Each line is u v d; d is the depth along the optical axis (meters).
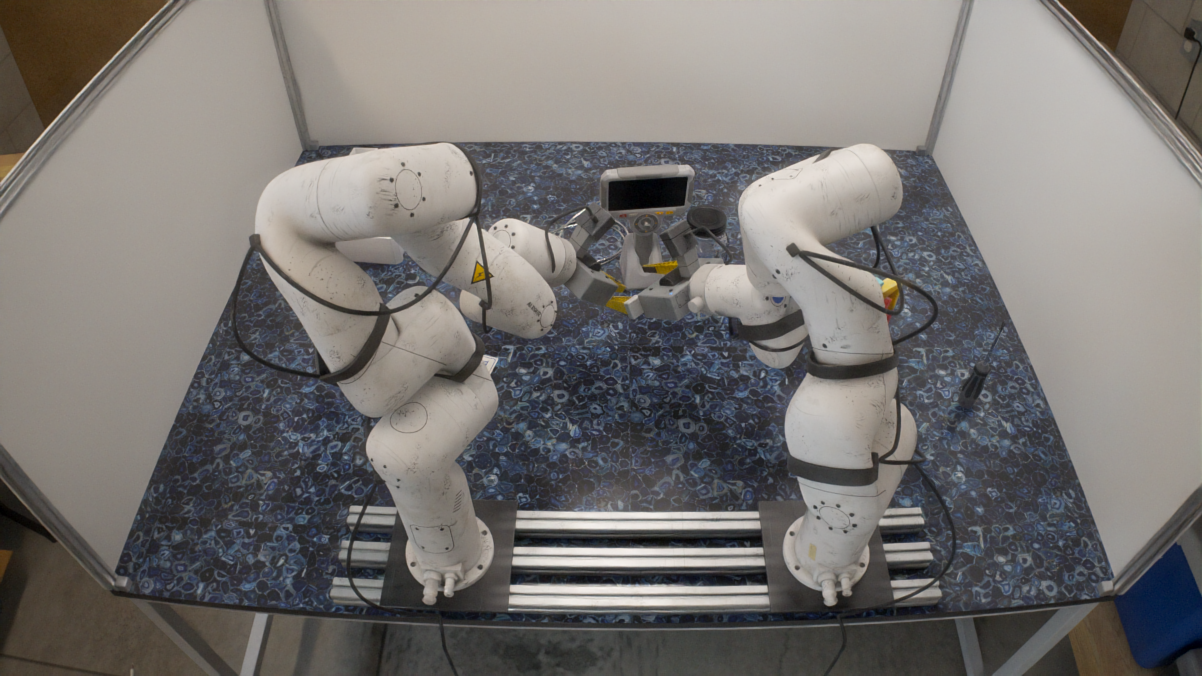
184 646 1.253
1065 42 1.230
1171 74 1.967
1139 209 1.052
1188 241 0.937
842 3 1.630
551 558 1.116
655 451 1.276
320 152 1.889
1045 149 1.333
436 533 0.980
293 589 1.098
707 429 1.307
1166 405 0.988
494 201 1.738
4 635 1.703
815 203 0.770
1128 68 2.067
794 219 0.766
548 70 1.767
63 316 0.995
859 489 0.803
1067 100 1.243
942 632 1.772
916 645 1.752
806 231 0.767
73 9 2.194
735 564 1.102
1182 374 0.953
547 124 1.871
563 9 1.659
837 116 1.838
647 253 1.516
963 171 1.704
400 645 1.766
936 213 1.721
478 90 1.804
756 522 1.149
